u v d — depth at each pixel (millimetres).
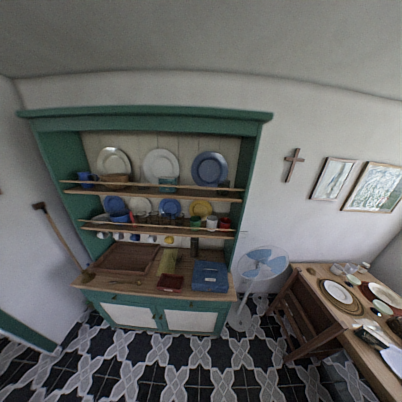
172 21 328
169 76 572
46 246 802
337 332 567
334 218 923
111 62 498
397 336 574
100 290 689
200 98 613
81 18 305
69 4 271
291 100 602
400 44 311
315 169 758
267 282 1314
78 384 725
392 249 1017
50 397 662
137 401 695
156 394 733
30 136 672
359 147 686
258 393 755
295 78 547
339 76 483
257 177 794
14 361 772
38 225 752
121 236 834
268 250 743
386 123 617
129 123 464
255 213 917
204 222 873
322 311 696
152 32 364
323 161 734
